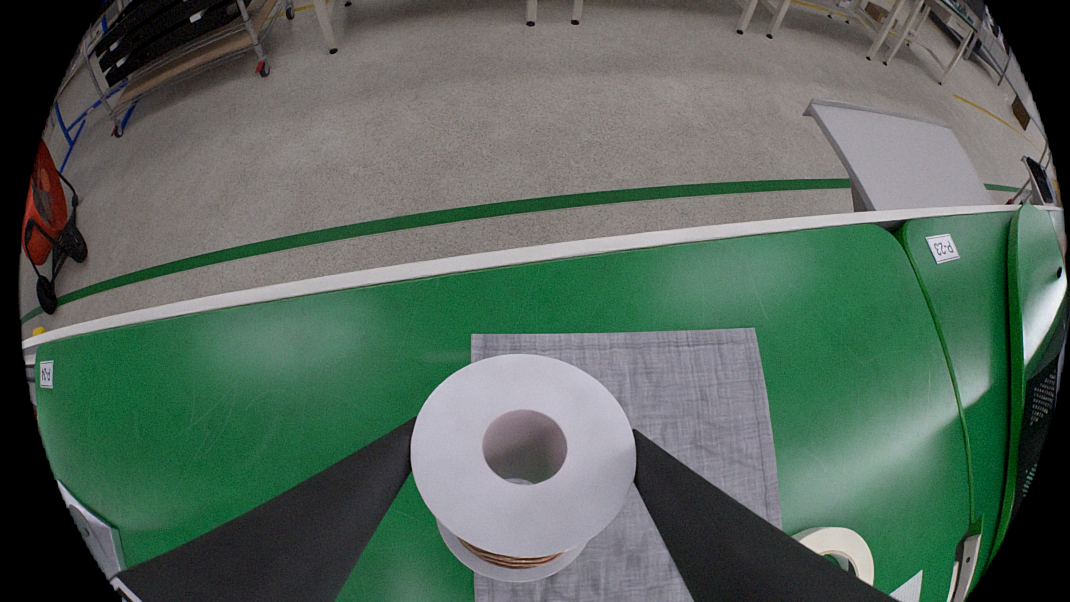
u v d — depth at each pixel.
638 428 0.280
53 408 0.219
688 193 1.386
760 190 1.422
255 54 1.672
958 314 0.337
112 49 1.014
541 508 0.109
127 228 1.215
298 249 1.217
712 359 0.303
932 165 0.457
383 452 0.101
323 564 0.057
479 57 1.639
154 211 1.254
